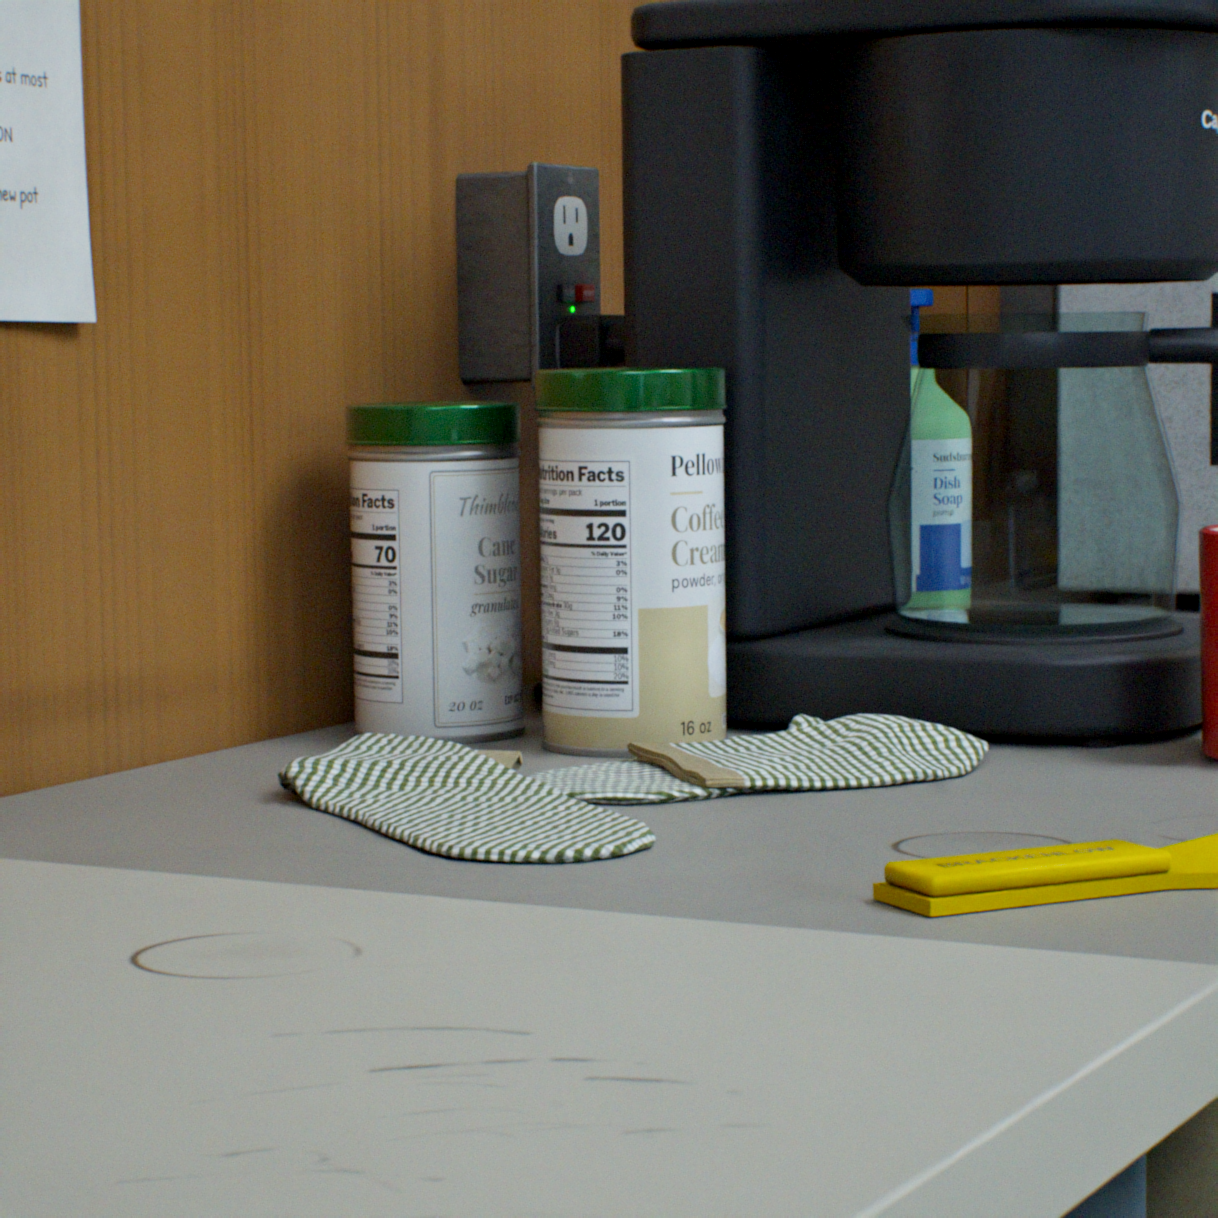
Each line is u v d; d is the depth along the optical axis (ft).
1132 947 2.879
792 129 4.481
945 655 4.299
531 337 4.853
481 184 4.886
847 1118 2.140
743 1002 2.516
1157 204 4.246
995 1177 2.112
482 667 4.390
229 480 4.380
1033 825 3.598
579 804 3.710
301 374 4.534
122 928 2.870
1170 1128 2.466
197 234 4.292
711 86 4.386
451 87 4.887
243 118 4.381
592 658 4.219
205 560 4.334
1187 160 4.268
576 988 2.579
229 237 4.360
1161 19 4.166
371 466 4.374
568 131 5.234
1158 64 4.218
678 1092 2.220
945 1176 2.028
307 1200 1.953
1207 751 4.099
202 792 3.950
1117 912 3.053
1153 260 4.256
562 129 5.215
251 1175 2.014
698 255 4.420
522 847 3.400
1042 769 4.057
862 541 4.761
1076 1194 2.266
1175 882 3.165
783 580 4.505
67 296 4.007
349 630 4.674
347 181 4.627
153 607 4.229
